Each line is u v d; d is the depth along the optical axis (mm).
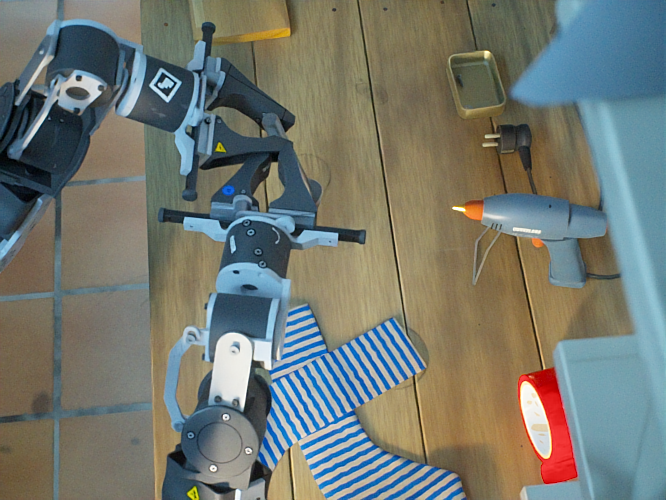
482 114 1451
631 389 635
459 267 1358
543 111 1468
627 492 607
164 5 1538
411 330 1318
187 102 961
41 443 2157
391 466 1238
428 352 1306
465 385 1287
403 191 1407
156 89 948
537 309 1334
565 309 1335
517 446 1255
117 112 968
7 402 2194
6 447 2152
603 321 1329
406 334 1317
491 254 1368
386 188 1412
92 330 2270
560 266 1310
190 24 1523
